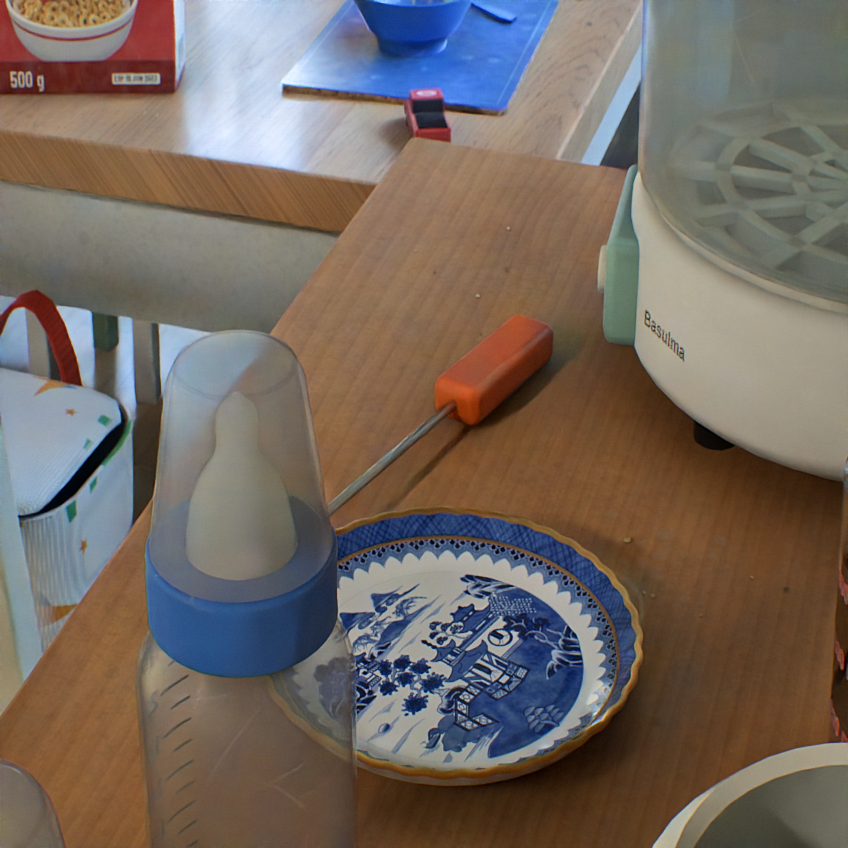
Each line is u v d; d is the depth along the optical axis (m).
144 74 1.627
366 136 1.557
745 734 0.664
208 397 2.883
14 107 1.612
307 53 1.704
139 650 0.700
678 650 0.706
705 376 0.798
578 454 0.822
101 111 1.602
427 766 0.634
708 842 0.386
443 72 1.666
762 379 0.775
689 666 0.697
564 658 0.686
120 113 1.598
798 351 0.761
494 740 0.647
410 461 0.815
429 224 1.015
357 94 1.624
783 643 0.709
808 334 0.756
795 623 0.720
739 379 0.783
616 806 0.633
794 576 0.747
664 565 0.752
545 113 1.608
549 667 0.682
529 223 1.019
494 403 0.841
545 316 0.929
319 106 1.612
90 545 1.485
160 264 1.614
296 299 0.940
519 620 0.706
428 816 0.628
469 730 0.652
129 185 1.548
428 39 1.682
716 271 0.784
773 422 0.778
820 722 0.670
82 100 1.624
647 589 0.738
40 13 1.606
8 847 0.608
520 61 1.695
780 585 0.741
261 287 1.591
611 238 0.846
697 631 0.716
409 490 0.795
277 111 1.602
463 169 1.078
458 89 1.632
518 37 1.748
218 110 1.603
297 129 1.568
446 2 1.655
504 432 0.836
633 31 1.833
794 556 0.758
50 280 1.656
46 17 1.607
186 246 1.599
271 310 1.596
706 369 0.797
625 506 0.788
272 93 1.637
